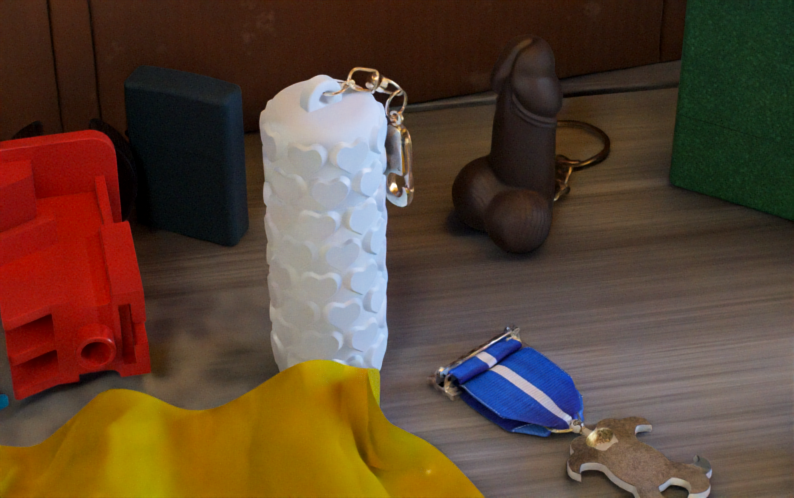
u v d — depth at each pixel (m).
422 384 0.551
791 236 0.611
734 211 0.623
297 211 0.506
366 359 0.540
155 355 0.562
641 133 0.662
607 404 0.543
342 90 0.499
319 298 0.521
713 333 0.570
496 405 0.536
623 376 0.554
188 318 0.577
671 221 0.618
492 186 0.599
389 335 0.570
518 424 0.535
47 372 0.536
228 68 0.643
